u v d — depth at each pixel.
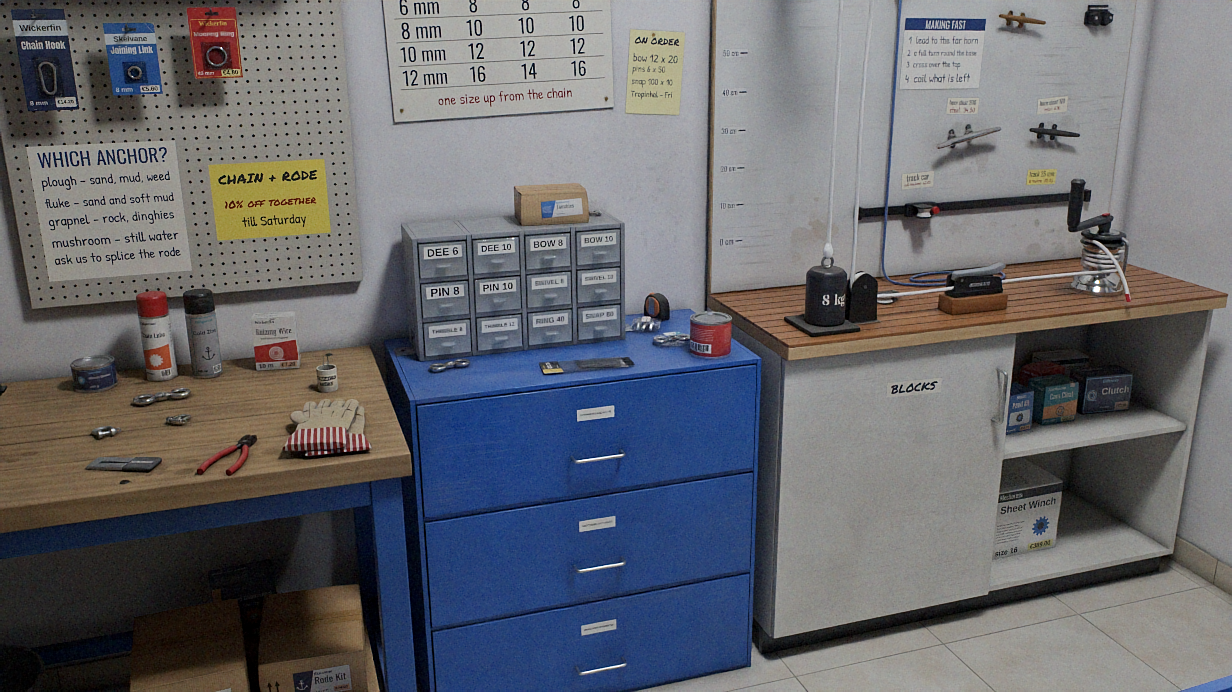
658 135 2.858
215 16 2.369
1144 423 3.146
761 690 2.767
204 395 2.415
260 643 2.405
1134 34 3.250
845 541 2.821
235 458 2.086
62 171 2.408
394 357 2.627
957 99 3.075
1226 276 3.097
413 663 2.265
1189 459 3.293
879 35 2.941
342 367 2.592
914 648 2.939
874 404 2.725
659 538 2.653
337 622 2.482
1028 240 3.297
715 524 2.694
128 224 2.482
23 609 2.681
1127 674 2.822
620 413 2.519
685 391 2.558
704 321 2.601
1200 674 2.820
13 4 2.288
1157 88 3.263
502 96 2.692
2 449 2.135
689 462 2.618
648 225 2.923
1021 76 3.122
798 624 2.850
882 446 2.771
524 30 2.663
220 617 2.451
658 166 2.883
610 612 2.669
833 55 2.914
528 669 2.640
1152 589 3.220
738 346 2.692
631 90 2.798
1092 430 3.099
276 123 2.523
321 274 2.655
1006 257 3.289
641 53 2.779
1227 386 3.133
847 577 2.858
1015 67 3.107
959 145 3.122
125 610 2.764
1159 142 3.277
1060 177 3.268
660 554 2.667
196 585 2.806
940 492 2.877
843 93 2.956
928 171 3.112
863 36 2.926
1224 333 3.124
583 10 2.695
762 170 2.944
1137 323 3.278
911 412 2.770
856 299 2.709
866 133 3.014
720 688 2.777
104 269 2.493
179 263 2.542
